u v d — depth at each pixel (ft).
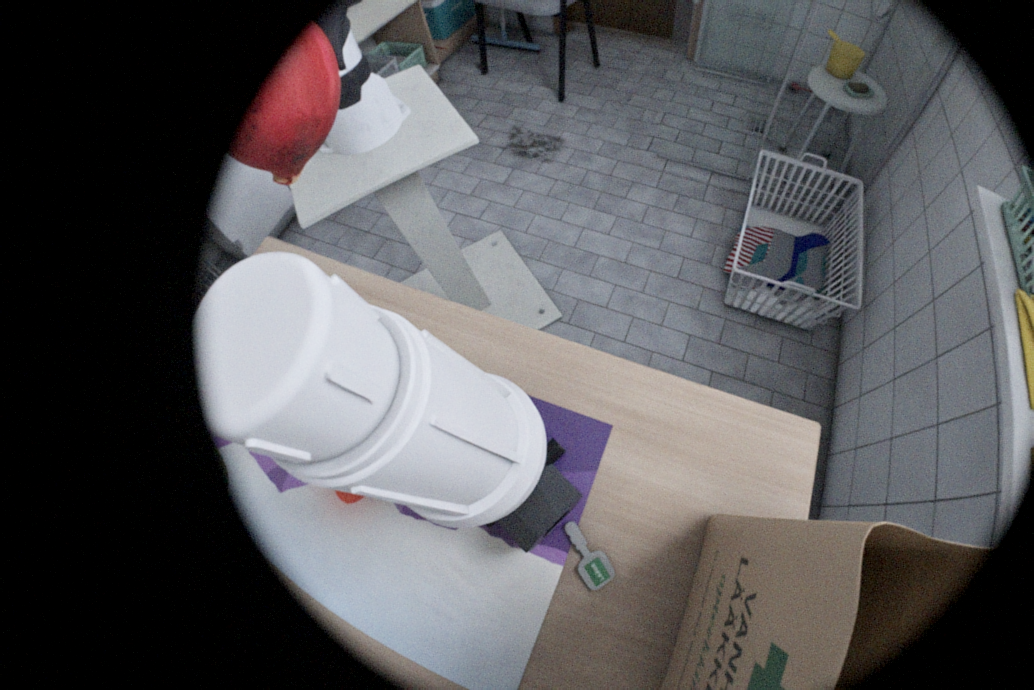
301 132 0.468
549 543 0.838
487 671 0.708
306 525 0.812
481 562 0.812
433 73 5.994
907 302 3.075
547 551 0.830
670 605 0.791
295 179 0.563
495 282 4.326
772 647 0.390
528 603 0.779
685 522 0.872
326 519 0.824
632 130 5.668
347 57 1.700
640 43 6.903
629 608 0.786
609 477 0.912
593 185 5.117
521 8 4.800
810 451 0.955
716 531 0.777
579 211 4.901
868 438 3.041
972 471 1.852
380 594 0.762
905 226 3.433
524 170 5.204
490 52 6.638
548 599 0.785
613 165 5.305
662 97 6.091
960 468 1.954
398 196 2.530
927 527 2.037
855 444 3.210
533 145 5.440
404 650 0.710
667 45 6.909
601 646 0.748
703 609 0.675
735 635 0.497
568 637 0.754
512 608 0.772
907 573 0.503
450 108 2.290
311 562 0.774
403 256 4.494
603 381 1.020
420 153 2.094
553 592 0.792
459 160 5.266
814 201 4.676
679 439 0.959
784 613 0.400
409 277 4.364
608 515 0.873
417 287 4.260
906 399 2.704
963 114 2.755
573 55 6.620
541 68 6.393
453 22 6.297
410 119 2.238
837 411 3.740
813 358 4.094
